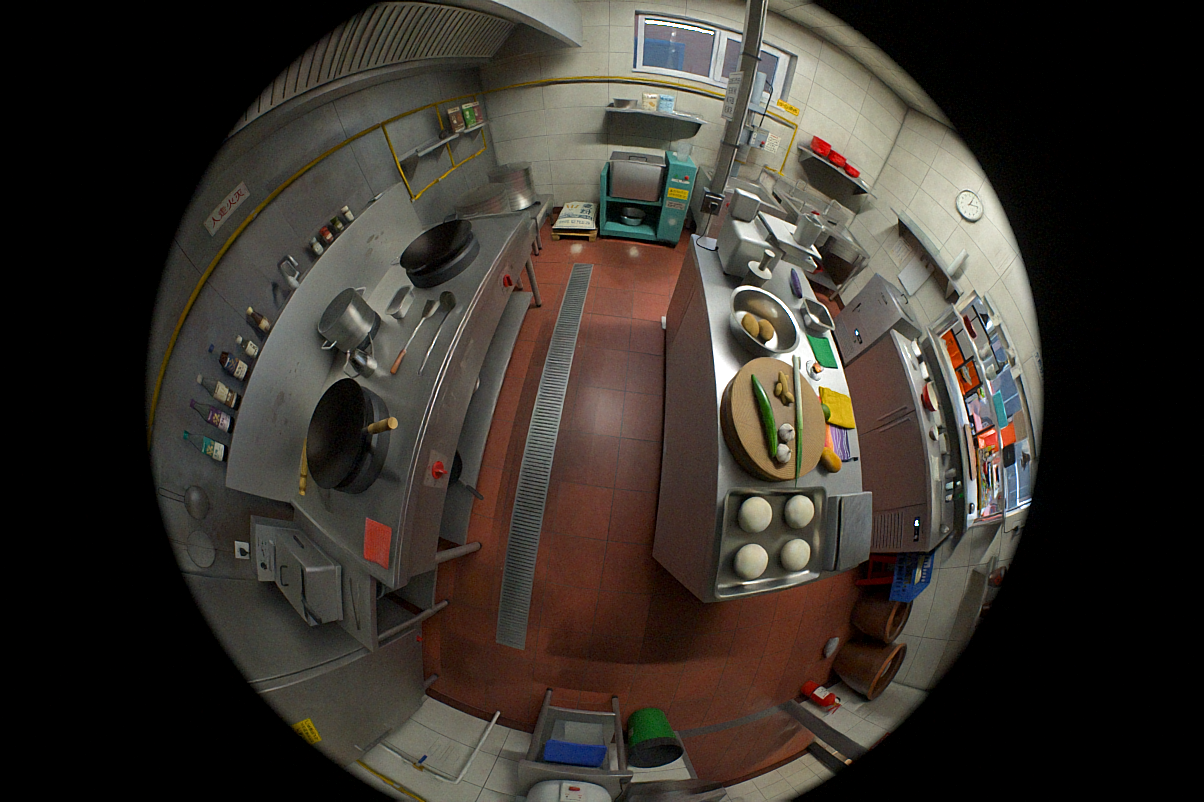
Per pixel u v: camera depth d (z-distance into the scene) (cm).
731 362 75.6
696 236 105.0
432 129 89.4
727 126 52.2
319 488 58.0
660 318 182.7
